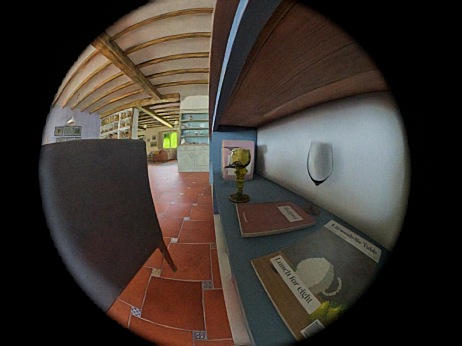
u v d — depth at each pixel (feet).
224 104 1.013
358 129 0.448
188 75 6.909
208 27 2.222
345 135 0.620
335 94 0.534
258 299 0.245
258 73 0.632
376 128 0.236
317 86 0.563
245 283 0.345
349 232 0.423
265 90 0.893
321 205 0.963
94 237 0.312
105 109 7.464
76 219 0.198
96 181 0.440
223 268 1.355
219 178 2.368
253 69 0.589
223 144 2.190
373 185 0.327
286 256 0.459
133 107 9.039
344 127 0.611
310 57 0.289
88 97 3.238
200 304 0.826
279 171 1.909
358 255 0.186
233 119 2.101
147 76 5.414
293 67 0.456
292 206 1.013
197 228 2.891
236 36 0.213
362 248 0.204
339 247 0.354
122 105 8.547
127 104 8.701
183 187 6.407
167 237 2.361
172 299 0.808
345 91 0.403
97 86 2.919
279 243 0.595
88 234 0.265
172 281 1.182
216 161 2.775
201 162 11.150
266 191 1.592
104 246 0.375
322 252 0.391
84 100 3.061
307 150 1.211
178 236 2.473
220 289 1.161
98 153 0.457
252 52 0.406
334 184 0.804
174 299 0.820
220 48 0.387
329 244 0.424
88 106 4.190
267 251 0.544
